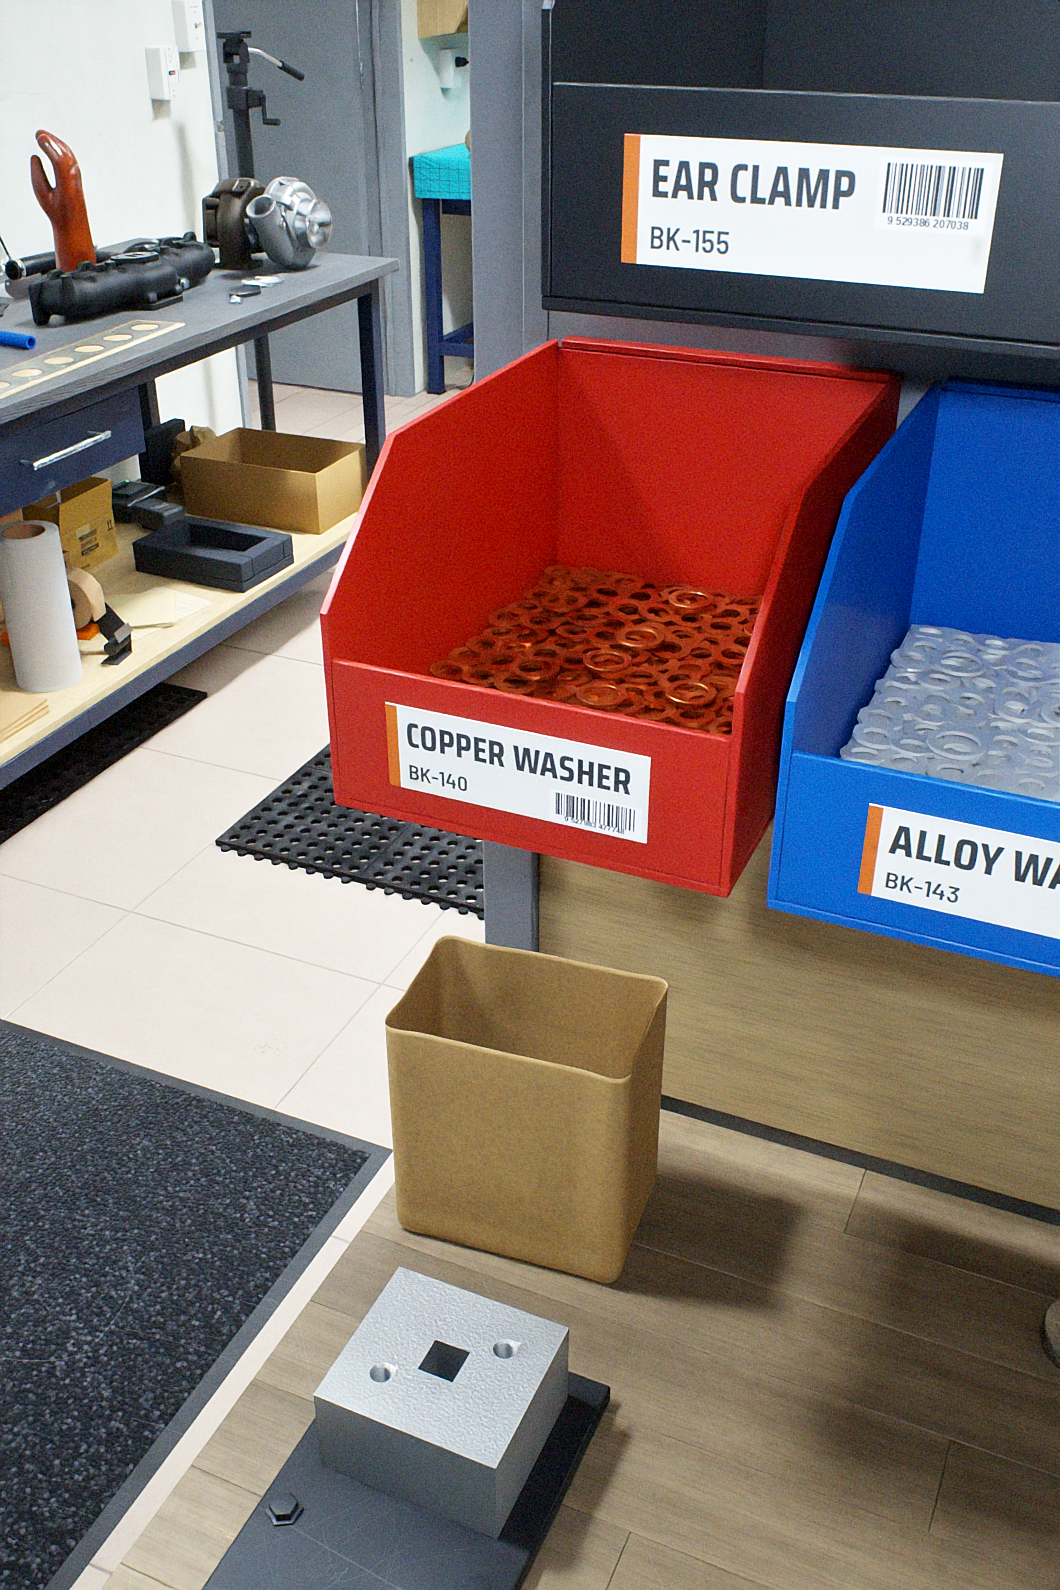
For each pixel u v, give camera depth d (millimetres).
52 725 2713
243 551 3379
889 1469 615
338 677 478
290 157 5000
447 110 5110
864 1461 619
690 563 613
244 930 2489
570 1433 620
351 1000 2326
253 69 4910
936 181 335
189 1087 2149
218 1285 1830
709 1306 689
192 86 3857
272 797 2846
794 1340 672
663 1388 651
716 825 444
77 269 2931
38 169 2924
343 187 4964
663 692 526
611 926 770
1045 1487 608
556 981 715
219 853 2695
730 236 360
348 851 2684
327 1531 582
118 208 3699
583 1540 589
